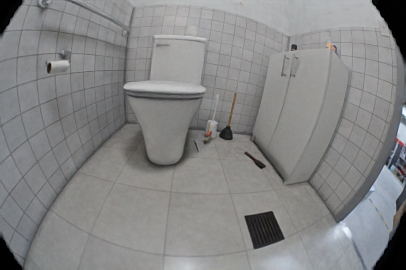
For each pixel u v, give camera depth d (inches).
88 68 19.27
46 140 10.88
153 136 23.28
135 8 26.09
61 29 7.00
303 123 21.38
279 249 11.49
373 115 7.06
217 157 34.07
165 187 22.45
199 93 20.59
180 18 30.36
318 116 17.37
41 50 5.18
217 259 11.32
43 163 9.86
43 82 8.22
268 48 35.51
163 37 27.71
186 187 23.30
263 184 25.75
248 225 16.46
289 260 9.13
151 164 27.70
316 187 22.76
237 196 22.37
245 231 15.44
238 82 41.95
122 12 21.70
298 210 18.10
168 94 16.72
